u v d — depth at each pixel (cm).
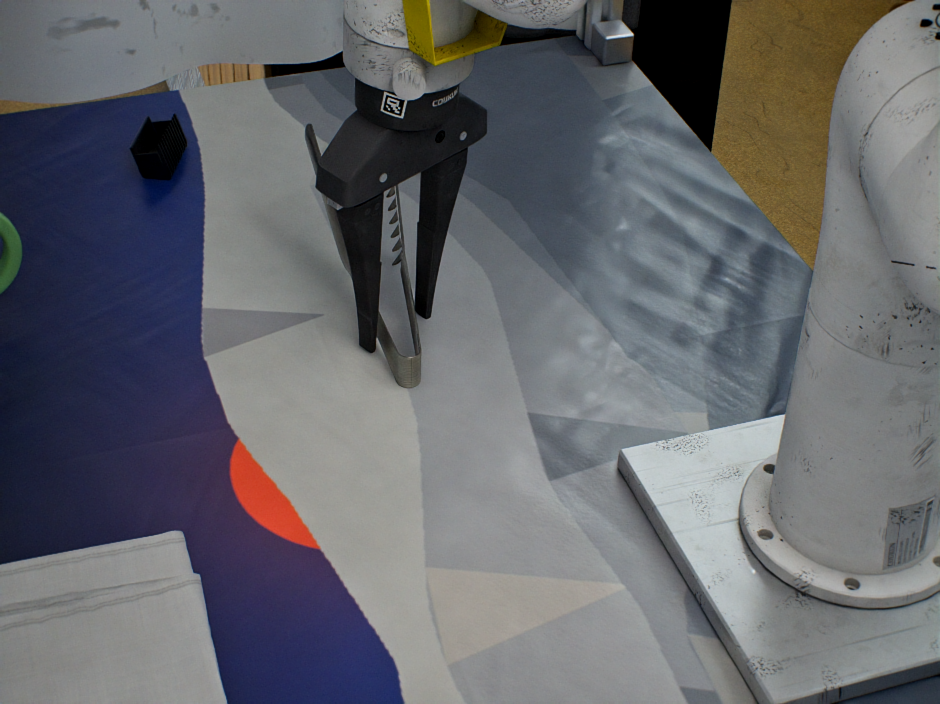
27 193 117.7
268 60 133.9
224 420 98.2
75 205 116.6
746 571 87.1
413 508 92.5
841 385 79.2
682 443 95.3
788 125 288.9
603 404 100.3
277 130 125.7
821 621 84.4
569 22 140.1
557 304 108.5
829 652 82.7
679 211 117.9
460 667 83.3
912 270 65.9
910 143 66.2
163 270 110.5
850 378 78.6
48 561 88.2
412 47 86.2
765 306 108.9
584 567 89.1
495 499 93.3
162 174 119.2
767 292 110.2
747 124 288.8
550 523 91.8
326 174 91.6
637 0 192.4
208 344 104.1
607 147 124.9
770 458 92.9
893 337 76.1
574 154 123.9
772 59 308.7
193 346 103.9
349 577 88.1
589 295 109.4
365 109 91.2
